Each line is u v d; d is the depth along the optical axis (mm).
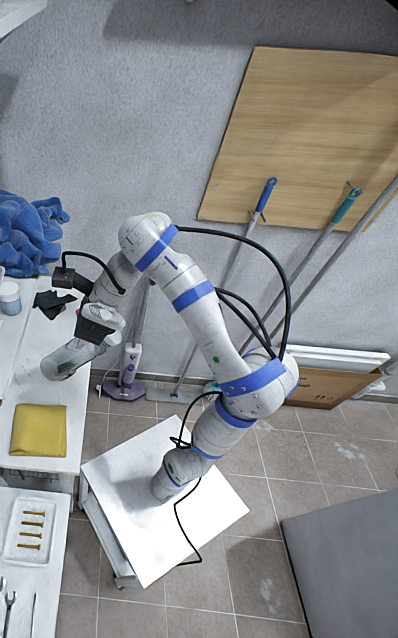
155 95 942
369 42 819
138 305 1572
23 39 872
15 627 755
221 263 1395
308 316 1601
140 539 975
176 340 1849
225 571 1538
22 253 749
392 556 1069
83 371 1159
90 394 2123
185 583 1503
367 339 1697
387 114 921
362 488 1809
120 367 1978
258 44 841
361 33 807
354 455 1927
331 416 2086
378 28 795
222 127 991
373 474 1860
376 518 1136
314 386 1905
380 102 901
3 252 716
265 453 1913
